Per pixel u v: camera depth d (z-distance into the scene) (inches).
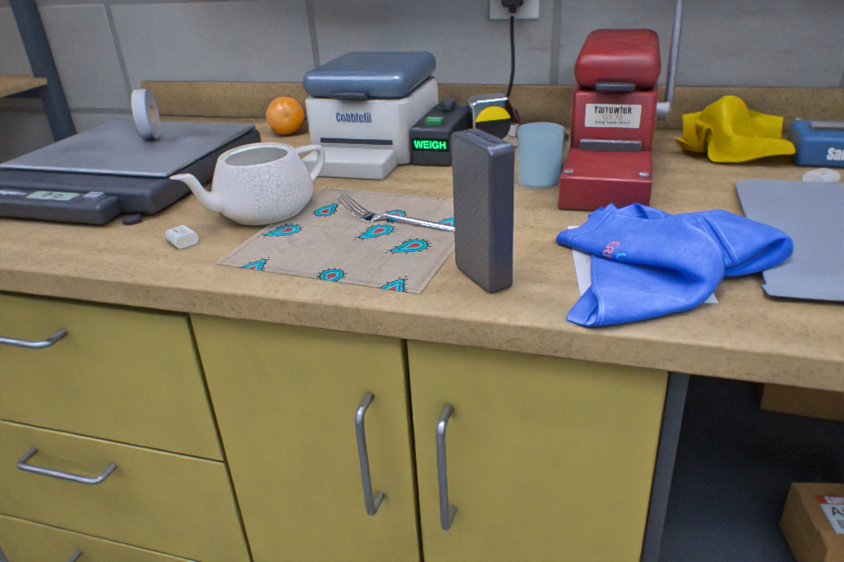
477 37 45.60
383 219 33.09
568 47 44.23
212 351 30.19
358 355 27.78
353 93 38.23
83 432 36.09
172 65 53.47
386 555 33.59
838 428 41.46
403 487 30.83
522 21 44.29
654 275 26.01
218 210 32.48
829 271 24.93
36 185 36.07
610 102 34.42
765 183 33.08
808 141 35.67
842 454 39.51
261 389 30.45
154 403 33.15
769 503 36.59
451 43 46.29
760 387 43.79
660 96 43.23
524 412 26.68
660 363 23.17
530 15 43.50
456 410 27.66
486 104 40.50
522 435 27.28
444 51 46.69
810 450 39.94
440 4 45.27
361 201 35.38
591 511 28.18
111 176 36.41
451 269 28.04
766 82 41.85
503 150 23.38
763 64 41.43
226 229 33.13
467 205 25.67
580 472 27.33
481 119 40.90
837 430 41.31
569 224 31.45
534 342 24.25
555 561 30.26
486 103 40.47
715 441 41.04
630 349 23.24
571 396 25.65
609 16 42.64
